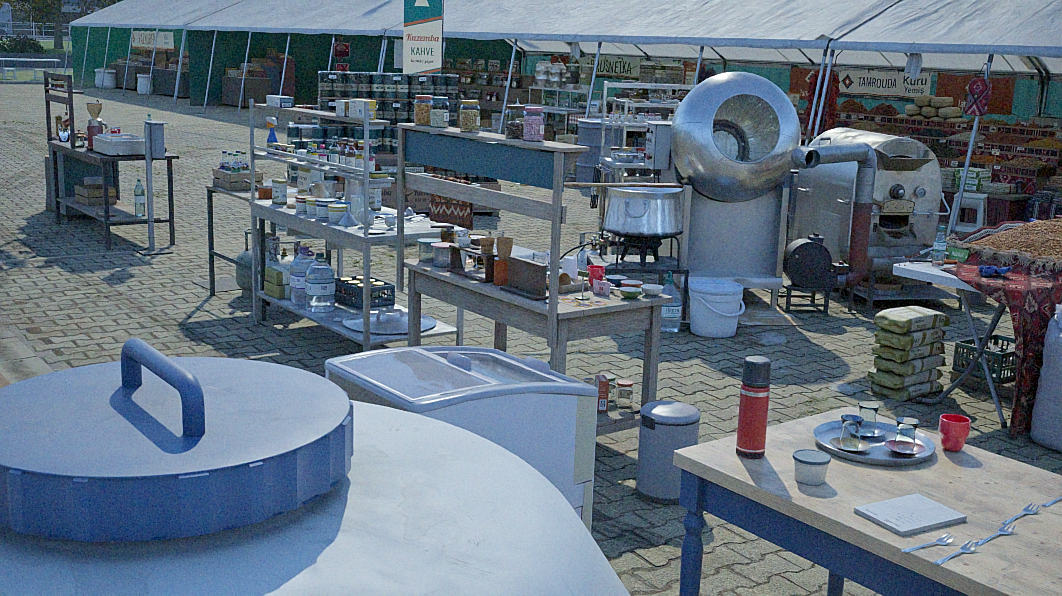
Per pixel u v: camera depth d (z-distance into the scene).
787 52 18.865
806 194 9.387
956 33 11.906
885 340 6.173
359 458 0.839
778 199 8.085
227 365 0.870
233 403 0.781
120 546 0.671
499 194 4.950
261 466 0.679
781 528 2.821
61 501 0.652
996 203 12.434
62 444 0.693
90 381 0.819
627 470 5.019
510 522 0.766
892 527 2.578
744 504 2.914
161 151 9.350
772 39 13.488
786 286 8.145
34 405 0.763
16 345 6.654
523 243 10.634
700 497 3.031
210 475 0.661
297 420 0.751
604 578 0.783
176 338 6.917
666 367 6.661
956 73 16.727
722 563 4.144
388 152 12.088
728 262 8.287
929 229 8.832
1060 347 5.374
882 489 2.828
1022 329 5.487
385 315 6.573
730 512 2.957
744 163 7.758
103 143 9.569
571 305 4.844
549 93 23.251
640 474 4.710
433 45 13.232
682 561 3.098
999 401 6.225
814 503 2.725
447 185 5.276
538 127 4.768
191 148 18.200
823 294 8.832
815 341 7.389
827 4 14.185
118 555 0.665
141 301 7.832
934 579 2.432
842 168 8.809
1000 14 12.034
